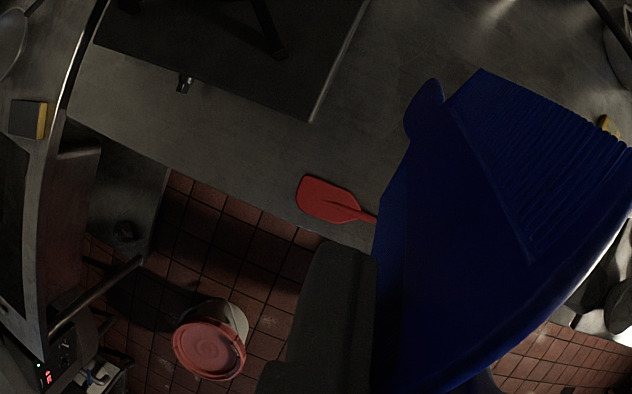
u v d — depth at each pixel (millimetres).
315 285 54
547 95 462
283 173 494
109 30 387
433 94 153
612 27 317
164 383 1633
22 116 452
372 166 489
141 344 1586
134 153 1240
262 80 399
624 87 448
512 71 458
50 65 466
